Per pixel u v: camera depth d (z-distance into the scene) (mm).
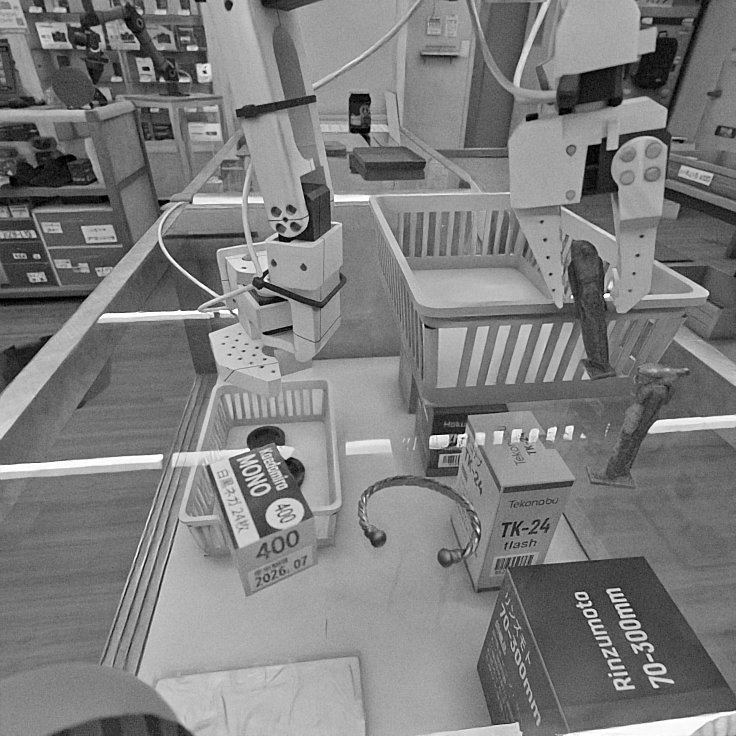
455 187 997
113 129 2242
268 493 215
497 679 415
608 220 3889
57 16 3652
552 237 244
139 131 2564
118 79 3641
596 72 201
